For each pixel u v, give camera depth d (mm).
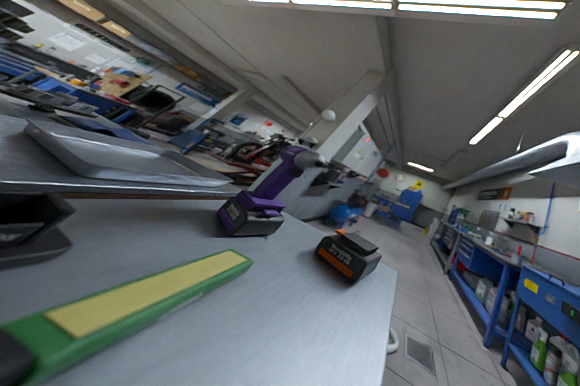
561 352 1055
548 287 1214
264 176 1739
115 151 441
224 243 253
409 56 2162
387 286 311
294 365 138
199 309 152
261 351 139
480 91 2271
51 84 2021
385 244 3056
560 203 2157
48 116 511
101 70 4294
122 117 2202
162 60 4789
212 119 5006
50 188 237
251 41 3199
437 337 1272
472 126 3132
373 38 1867
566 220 1958
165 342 122
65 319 97
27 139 329
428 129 3925
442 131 3761
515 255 1662
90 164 274
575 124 2200
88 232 184
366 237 3027
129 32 4184
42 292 123
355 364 157
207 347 128
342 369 149
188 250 213
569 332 974
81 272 145
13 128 351
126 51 4459
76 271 144
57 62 3808
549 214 2226
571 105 1962
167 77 5262
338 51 2566
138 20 4203
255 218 296
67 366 89
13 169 234
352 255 302
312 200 2427
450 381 968
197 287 149
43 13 3470
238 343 138
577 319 946
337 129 1968
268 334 154
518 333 1513
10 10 198
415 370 952
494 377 1114
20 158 264
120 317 107
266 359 135
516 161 2632
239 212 301
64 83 1941
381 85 2373
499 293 1517
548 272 1676
